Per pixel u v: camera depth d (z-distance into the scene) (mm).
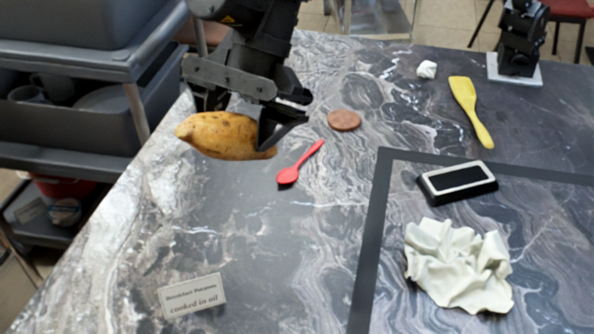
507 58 1205
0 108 1290
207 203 891
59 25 1116
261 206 892
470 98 1149
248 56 510
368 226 870
